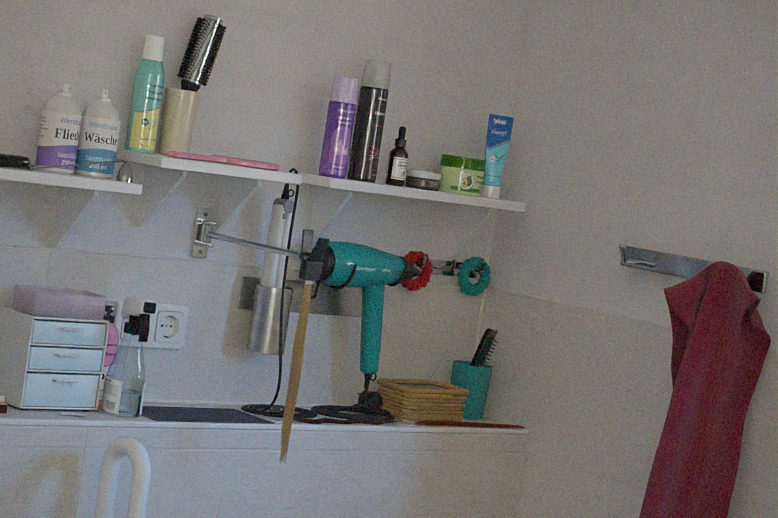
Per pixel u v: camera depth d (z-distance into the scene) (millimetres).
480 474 3770
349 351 3753
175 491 3302
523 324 3876
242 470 3389
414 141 3797
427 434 3663
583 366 3747
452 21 3816
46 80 3249
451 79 3837
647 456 3612
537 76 3910
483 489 3781
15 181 3239
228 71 3487
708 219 3557
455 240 3888
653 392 3612
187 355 3506
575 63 3834
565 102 3847
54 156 3189
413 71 3770
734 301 3396
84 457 3173
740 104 3520
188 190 3468
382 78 3636
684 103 3619
